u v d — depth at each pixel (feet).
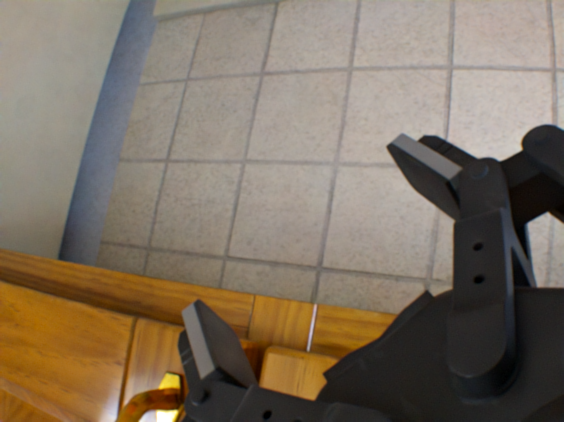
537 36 1.650
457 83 1.748
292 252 1.869
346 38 1.985
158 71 2.384
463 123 1.707
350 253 1.775
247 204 1.996
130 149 2.336
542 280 1.480
